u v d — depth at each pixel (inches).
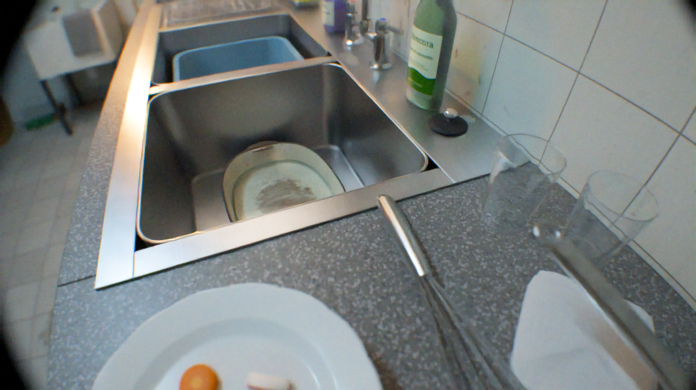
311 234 14.26
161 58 30.84
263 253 13.49
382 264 13.24
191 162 27.40
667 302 12.01
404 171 20.93
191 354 9.51
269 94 26.69
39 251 54.72
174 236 18.92
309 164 28.59
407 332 11.28
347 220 14.88
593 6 12.48
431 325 11.48
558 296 11.65
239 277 12.66
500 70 18.52
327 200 15.55
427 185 16.46
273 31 38.50
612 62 12.57
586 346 10.41
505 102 18.90
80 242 13.53
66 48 67.98
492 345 10.98
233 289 10.65
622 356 10.00
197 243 13.57
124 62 27.94
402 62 27.37
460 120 20.40
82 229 14.06
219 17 37.94
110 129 19.96
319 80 27.65
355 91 25.11
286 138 29.86
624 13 11.41
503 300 12.20
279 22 38.07
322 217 14.78
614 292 8.06
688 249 11.54
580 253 8.60
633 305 11.32
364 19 26.28
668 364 7.10
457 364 10.33
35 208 62.44
